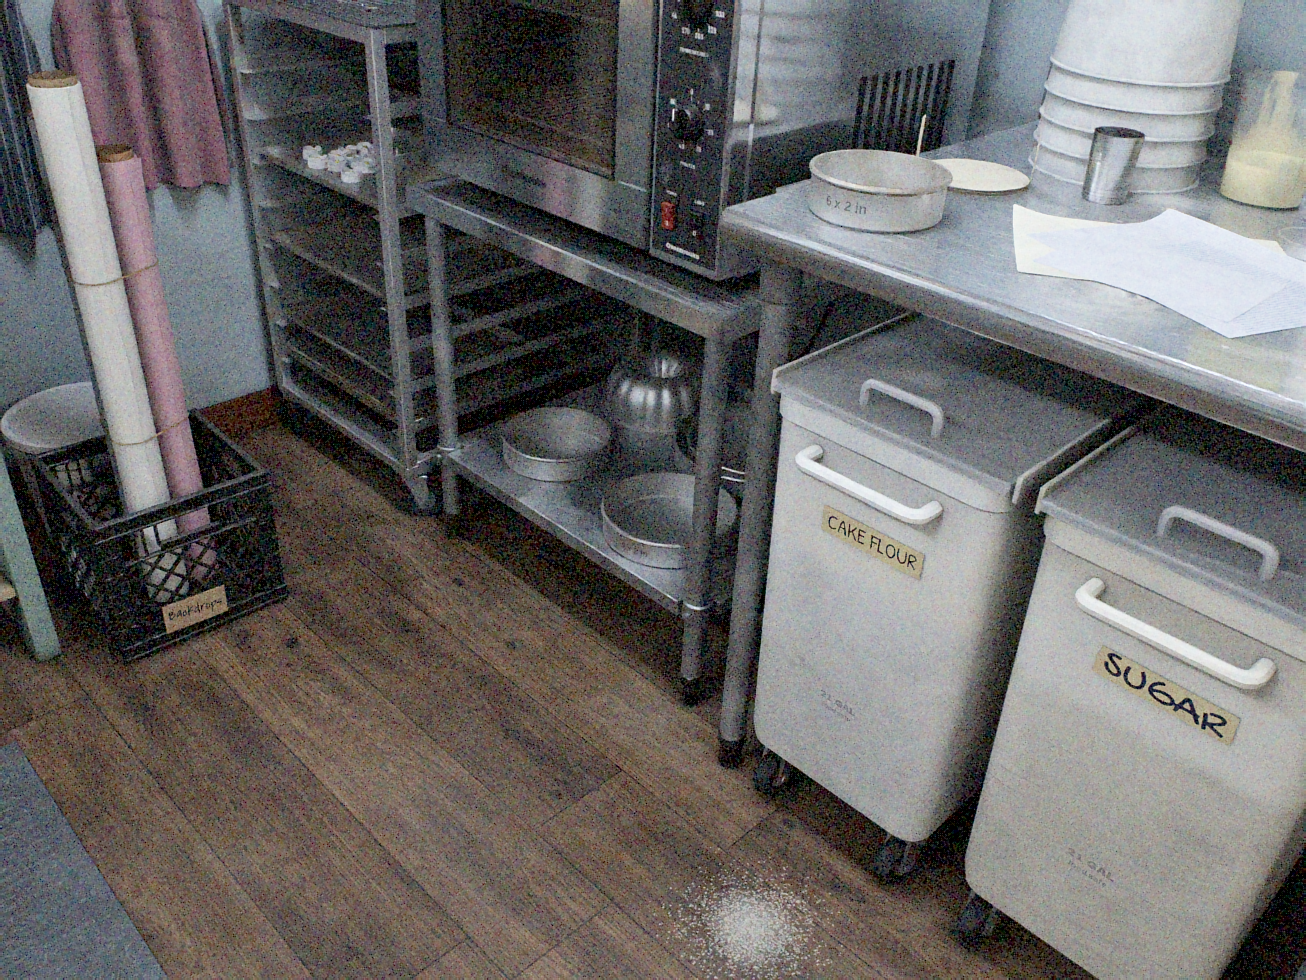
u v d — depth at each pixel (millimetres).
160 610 2058
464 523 2346
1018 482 1189
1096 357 1040
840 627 1454
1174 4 1329
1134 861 1249
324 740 1797
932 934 1536
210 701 1862
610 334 2758
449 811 1684
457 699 1892
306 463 2524
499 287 2463
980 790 1767
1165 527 1108
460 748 1795
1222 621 1068
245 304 2510
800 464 1334
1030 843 1351
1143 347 1016
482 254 2372
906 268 1165
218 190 2361
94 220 1679
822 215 1282
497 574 2198
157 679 1901
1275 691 1059
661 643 2041
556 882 1582
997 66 1822
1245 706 1087
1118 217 1347
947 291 1131
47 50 2032
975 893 1504
